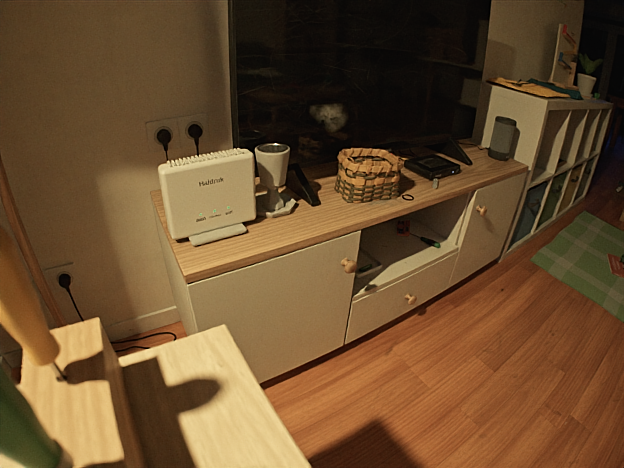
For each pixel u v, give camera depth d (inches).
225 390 10.92
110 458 6.09
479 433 29.59
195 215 26.21
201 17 30.00
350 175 32.38
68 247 33.01
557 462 24.44
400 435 30.60
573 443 25.81
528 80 60.31
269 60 28.30
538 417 29.85
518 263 56.14
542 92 45.06
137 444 8.23
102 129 30.09
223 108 35.61
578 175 69.30
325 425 32.11
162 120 32.48
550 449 26.01
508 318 44.44
